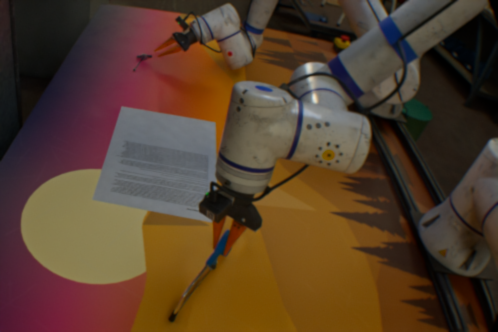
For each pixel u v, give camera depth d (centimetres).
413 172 104.8
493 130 259.1
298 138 56.7
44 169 103.0
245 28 141.9
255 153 60.3
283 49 167.2
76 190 97.5
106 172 102.5
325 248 83.9
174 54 156.2
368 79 58.4
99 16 185.8
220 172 65.9
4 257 82.2
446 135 248.2
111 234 87.4
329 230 88.0
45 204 93.8
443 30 48.4
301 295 74.9
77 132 115.2
